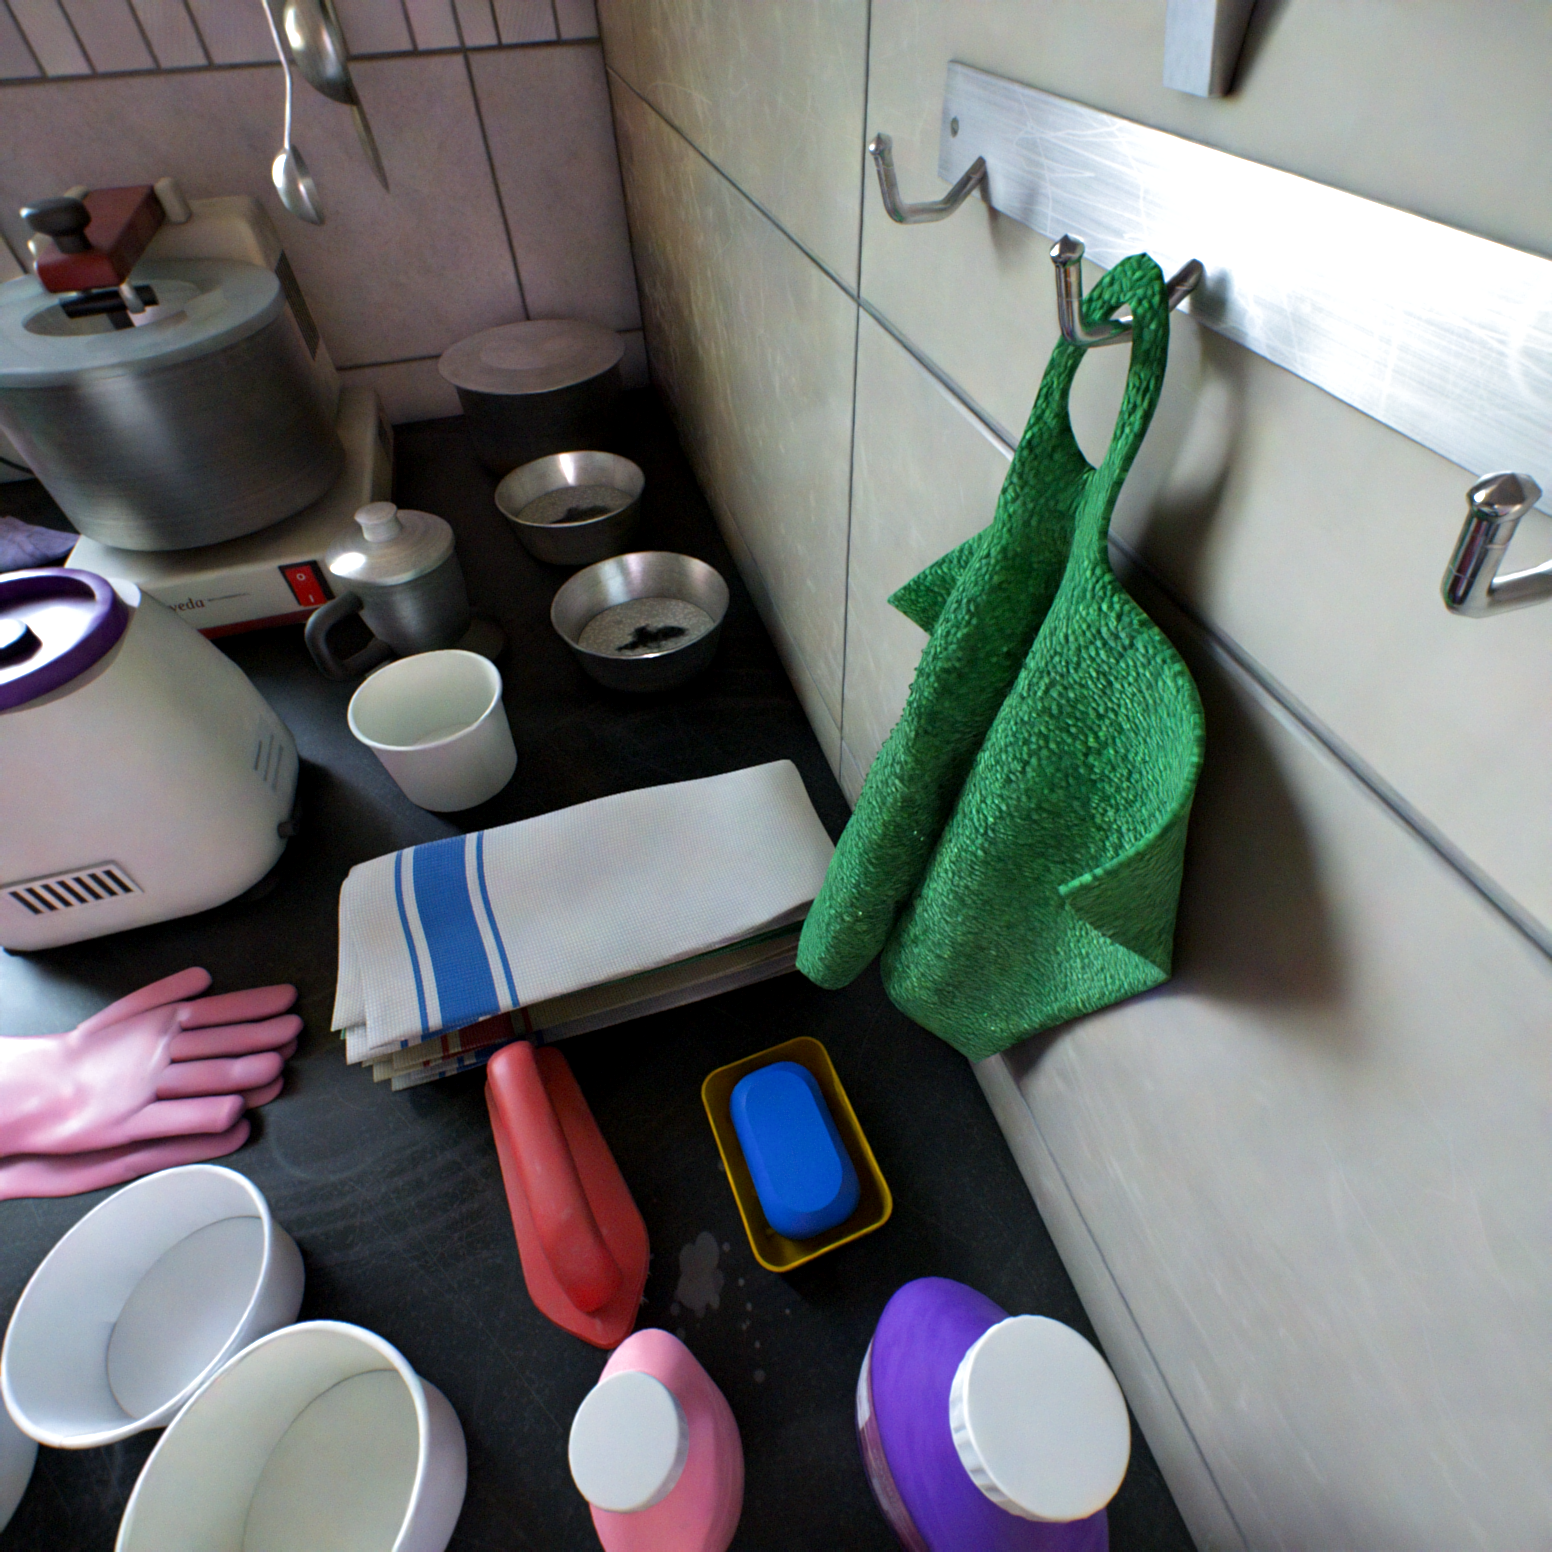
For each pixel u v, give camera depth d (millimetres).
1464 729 161
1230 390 197
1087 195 225
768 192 490
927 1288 274
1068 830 293
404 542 671
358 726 622
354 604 675
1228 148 182
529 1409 402
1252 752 217
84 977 569
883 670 492
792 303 496
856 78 346
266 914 600
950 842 336
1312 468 180
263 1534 367
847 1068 512
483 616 785
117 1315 427
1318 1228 236
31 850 512
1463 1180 186
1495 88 132
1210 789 237
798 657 701
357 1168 479
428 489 1016
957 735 312
